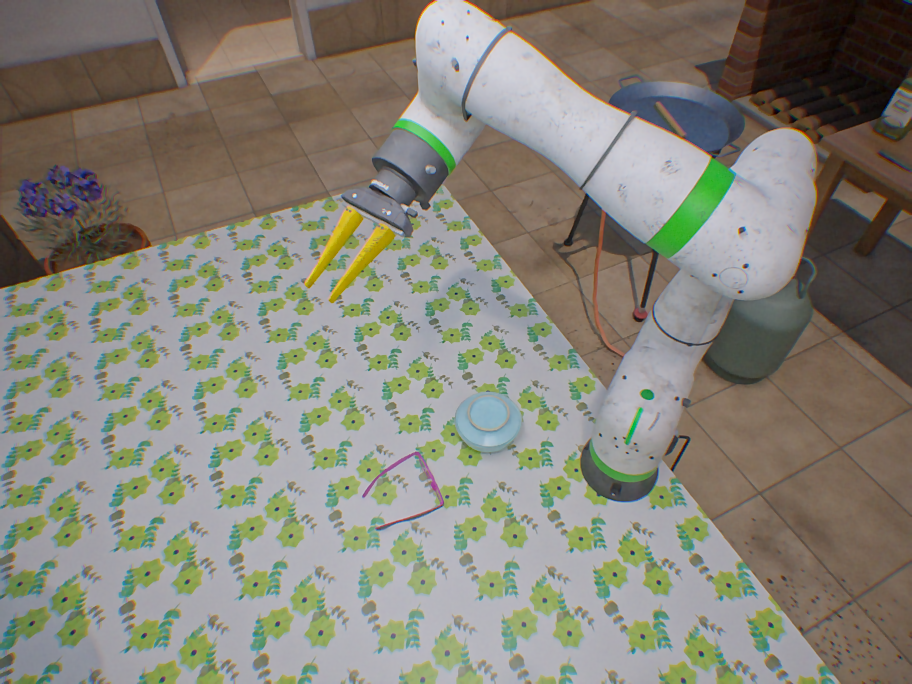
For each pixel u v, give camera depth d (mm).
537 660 957
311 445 1216
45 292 1507
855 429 2209
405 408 1275
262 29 4547
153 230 2973
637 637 979
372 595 1023
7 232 2362
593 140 675
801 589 1834
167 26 3787
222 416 1262
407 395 1297
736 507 2009
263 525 1105
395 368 1346
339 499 1138
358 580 1039
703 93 2290
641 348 1073
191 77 4038
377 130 3589
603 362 2419
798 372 2384
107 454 1203
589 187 708
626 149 666
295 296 1496
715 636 980
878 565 1882
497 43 672
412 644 972
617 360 2425
